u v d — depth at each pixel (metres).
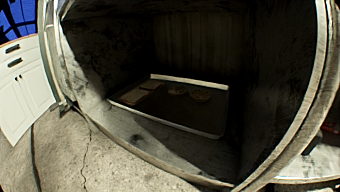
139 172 0.336
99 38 0.400
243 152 0.212
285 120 0.082
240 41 0.496
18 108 0.334
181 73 0.774
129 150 0.408
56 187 0.195
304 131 0.066
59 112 0.657
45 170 0.233
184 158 0.244
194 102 0.443
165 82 0.633
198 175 0.203
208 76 0.692
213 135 0.264
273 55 0.132
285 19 0.071
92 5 0.220
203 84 0.565
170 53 0.740
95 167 0.331
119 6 0.312
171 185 0.295
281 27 0.088
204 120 0.349
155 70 0.844
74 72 0.341
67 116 0.613
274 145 0.092
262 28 0.177
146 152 0.262
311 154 0.110
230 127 0.316
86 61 0.379
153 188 0.286
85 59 0.372
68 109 0.695
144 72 0.740
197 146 0.271
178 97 0.483
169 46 0.717
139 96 0.480
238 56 0.542
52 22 0.220
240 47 0.512
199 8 0.435
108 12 0.346
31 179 0.146
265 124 0.139
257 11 0.192
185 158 0.243
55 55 0.316
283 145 0.080
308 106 0.052
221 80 0.642
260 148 0.131
